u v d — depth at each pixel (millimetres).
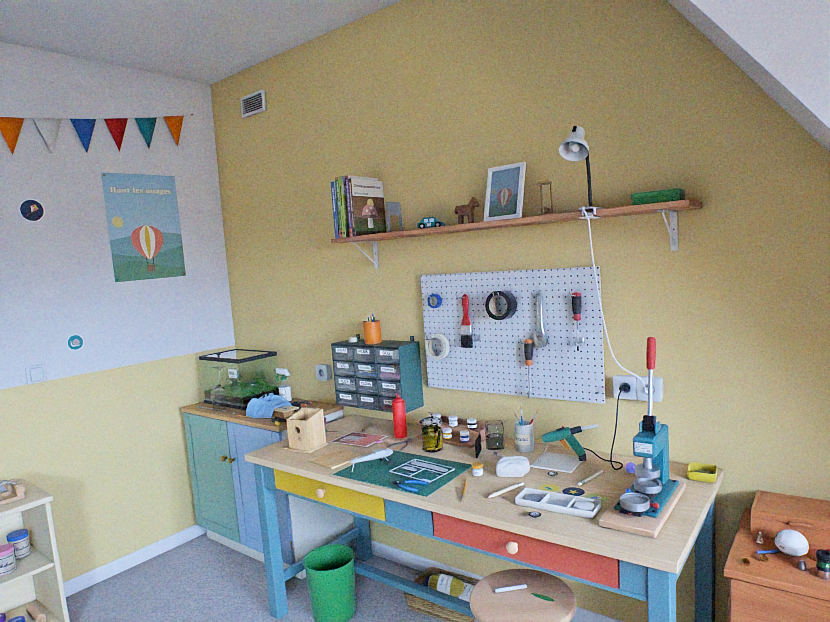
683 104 1772
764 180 1662
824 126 1199
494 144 2197
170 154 3078
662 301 1885
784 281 1661
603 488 1753
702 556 1812
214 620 2392
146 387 2971
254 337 3285
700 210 1780
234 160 3209
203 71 3041
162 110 3038
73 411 2678
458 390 2441
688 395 1868
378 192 2536
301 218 2920
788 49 1185
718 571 1868
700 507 1571
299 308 3011
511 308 2149
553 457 2036
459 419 2378
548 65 2027
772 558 1488
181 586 2675
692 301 1827
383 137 2529
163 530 3038
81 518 2700
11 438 2466
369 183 2488
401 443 2338
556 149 2047
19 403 2493
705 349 1819
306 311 2980
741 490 1798
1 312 2439
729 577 1456
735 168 1705
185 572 2804
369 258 2597
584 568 1479
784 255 1653
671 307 1869
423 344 2528
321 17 2491
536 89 2066
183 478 3137
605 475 1852
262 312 3211
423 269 2479
